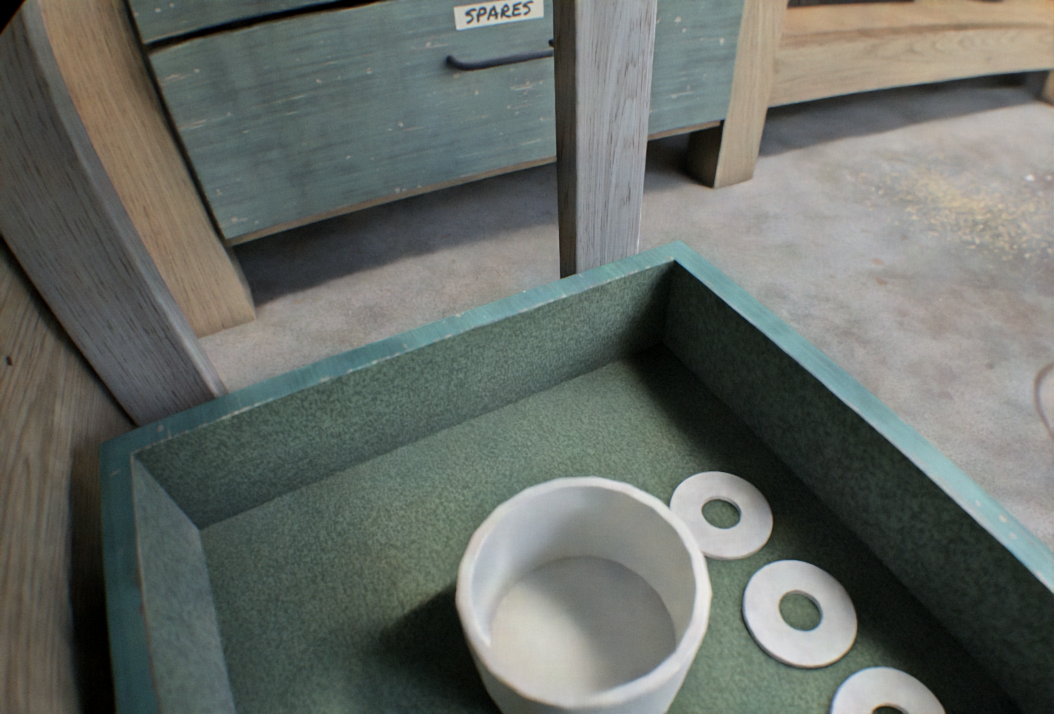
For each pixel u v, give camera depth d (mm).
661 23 688
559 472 399
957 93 1291
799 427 377
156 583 270
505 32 615
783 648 316
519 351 409
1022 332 706
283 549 359
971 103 1251
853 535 366
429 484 392
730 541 360
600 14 381
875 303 739
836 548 360
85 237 321
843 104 1198
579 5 371
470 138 681
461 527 370
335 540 364
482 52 619
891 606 335
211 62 503
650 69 427
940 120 1166
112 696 272
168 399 421
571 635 323
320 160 617
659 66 728
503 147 708
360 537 365
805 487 391
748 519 370
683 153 1017
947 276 782
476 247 819
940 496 296
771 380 383
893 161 1015
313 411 354
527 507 299
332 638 322
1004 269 799
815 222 868
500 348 398
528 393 443
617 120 445
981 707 294
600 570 349
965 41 983
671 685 254
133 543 269
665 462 404
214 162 565
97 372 379
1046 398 630
